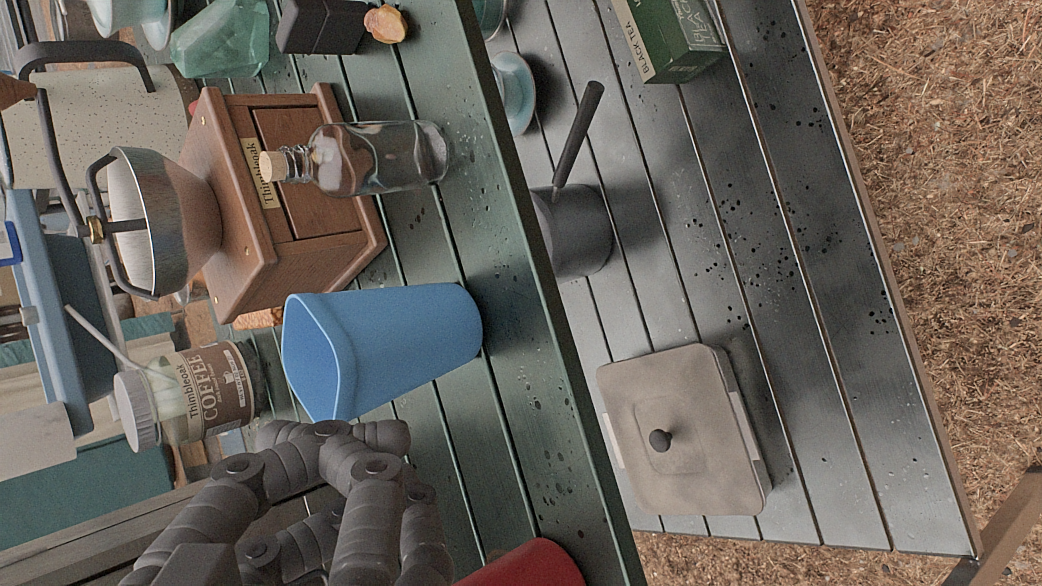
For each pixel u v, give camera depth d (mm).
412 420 488
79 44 604
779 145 714
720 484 800
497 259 377
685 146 802
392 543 202
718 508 817
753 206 750
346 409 342
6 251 1134
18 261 1153
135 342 3652
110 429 3471
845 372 708
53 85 632
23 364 3333
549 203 855
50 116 433
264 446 255
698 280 824
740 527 848
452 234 412
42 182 646
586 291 973
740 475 781
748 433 767
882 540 713
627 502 994
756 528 831
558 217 849
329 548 258
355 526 204
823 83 674
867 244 666
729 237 781
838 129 672
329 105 475
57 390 1153
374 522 206
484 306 395
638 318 909
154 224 399
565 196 882
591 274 948
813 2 916
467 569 470
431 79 391
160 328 3688
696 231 813
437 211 413
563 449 366
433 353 369
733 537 860
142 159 411
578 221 869
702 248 811
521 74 970
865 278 674
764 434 796
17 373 3320
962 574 640
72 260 1262
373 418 537
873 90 881
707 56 724
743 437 774
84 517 4242
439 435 463
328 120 472
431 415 466
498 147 360
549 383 364
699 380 795
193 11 667
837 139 669
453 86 377
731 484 789
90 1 652
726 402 779
